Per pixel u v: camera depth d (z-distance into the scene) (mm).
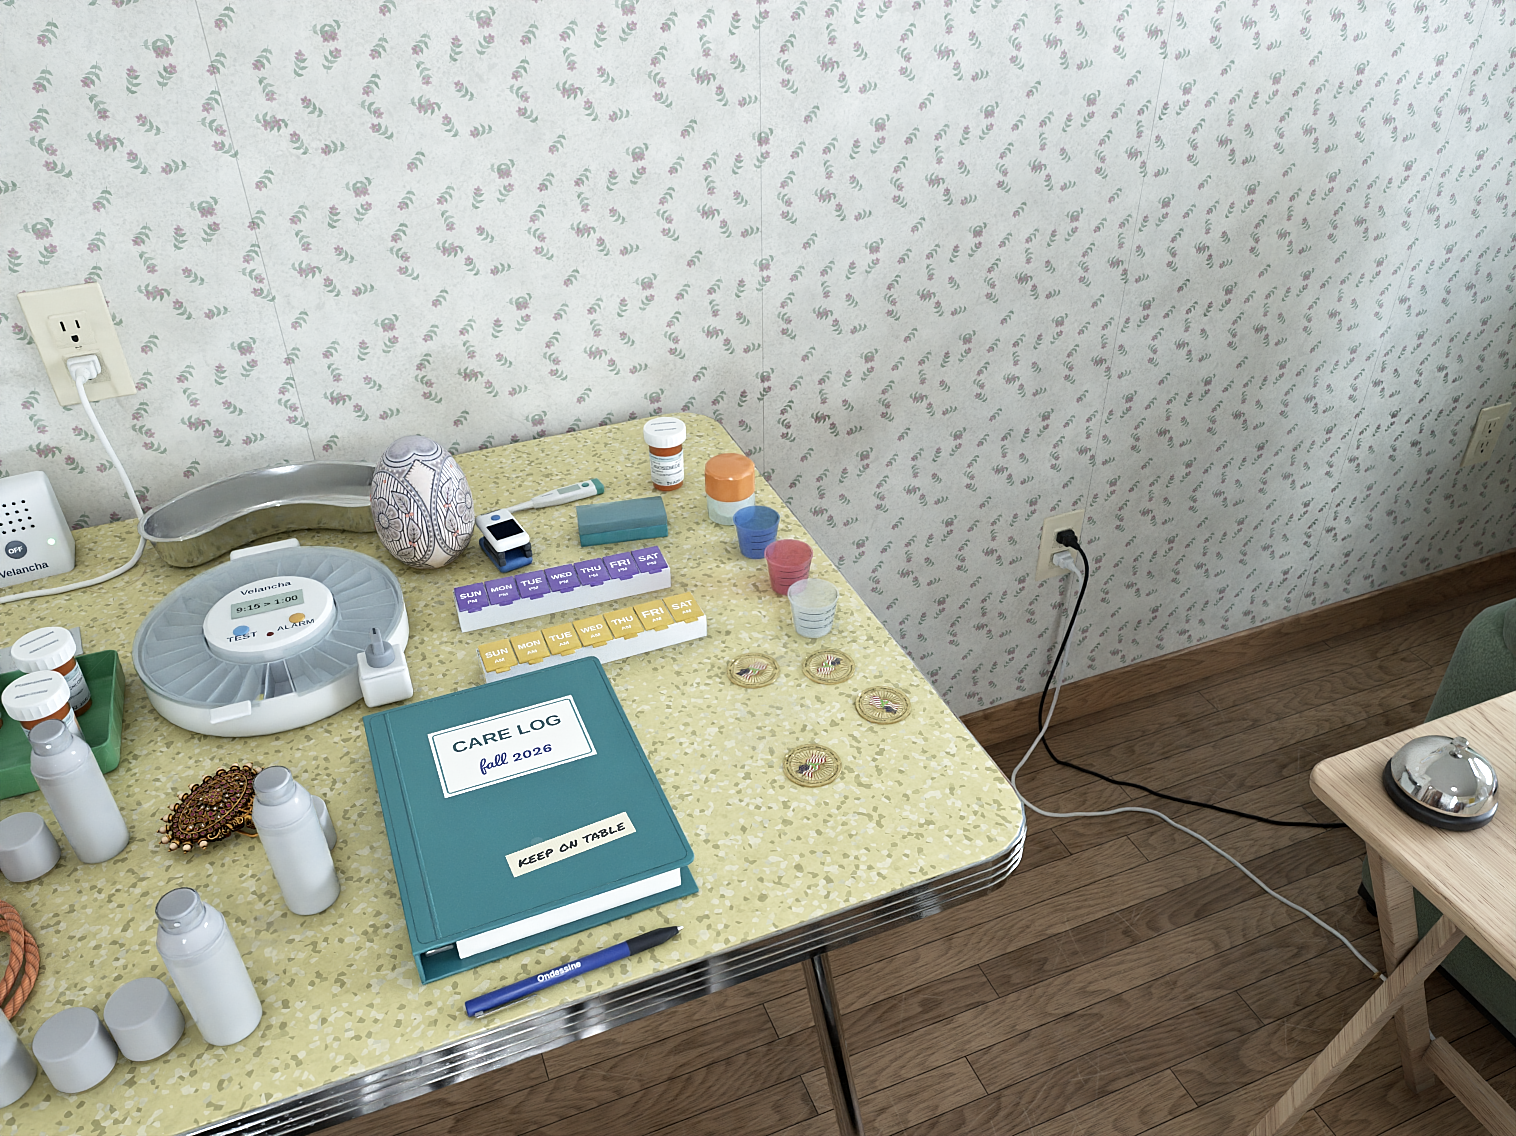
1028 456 1628
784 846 806
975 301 1451
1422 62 1516
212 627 942
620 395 1334
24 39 945
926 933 1629
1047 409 1594
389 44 1050
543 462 1251
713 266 1291
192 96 1013
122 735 906
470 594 1013
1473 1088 1284
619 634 964
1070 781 1866
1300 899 1666
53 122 984
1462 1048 1468
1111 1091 1431
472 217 1162
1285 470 1860
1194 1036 1490
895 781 856
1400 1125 1387
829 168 1280
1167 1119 1400
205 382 1149
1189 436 1731
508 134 1132
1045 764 1898
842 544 1585
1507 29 1541
